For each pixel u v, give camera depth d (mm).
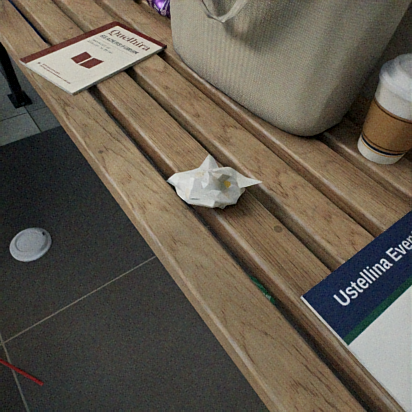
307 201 427
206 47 526
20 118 1162
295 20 394
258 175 450
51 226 899
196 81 597
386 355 310
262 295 344
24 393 658
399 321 331
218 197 380
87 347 717
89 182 1003
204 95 556
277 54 435
